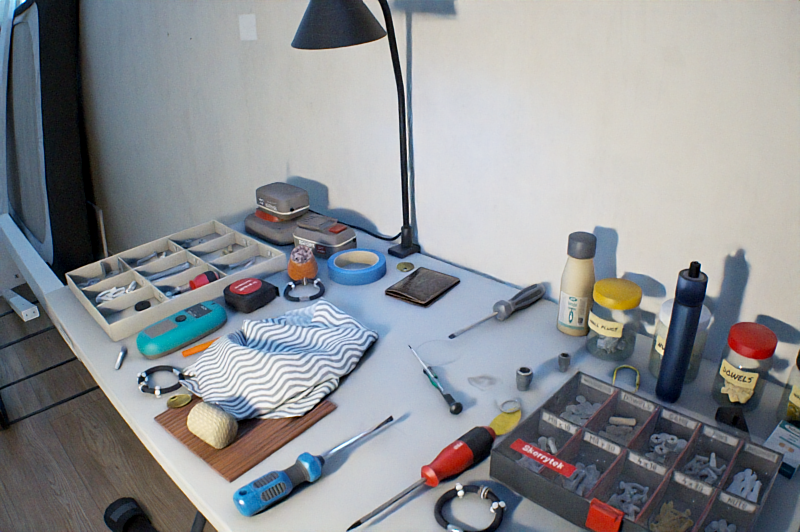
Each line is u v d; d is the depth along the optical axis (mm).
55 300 978
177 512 1423
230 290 927
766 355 601
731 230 696
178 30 1566
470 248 1047
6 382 1924
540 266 948
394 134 1086
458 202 1030
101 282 983
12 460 1533
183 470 604
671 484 526
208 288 953
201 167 1716
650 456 576
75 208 2388
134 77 1908
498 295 949
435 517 537
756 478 523
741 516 471
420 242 1135
